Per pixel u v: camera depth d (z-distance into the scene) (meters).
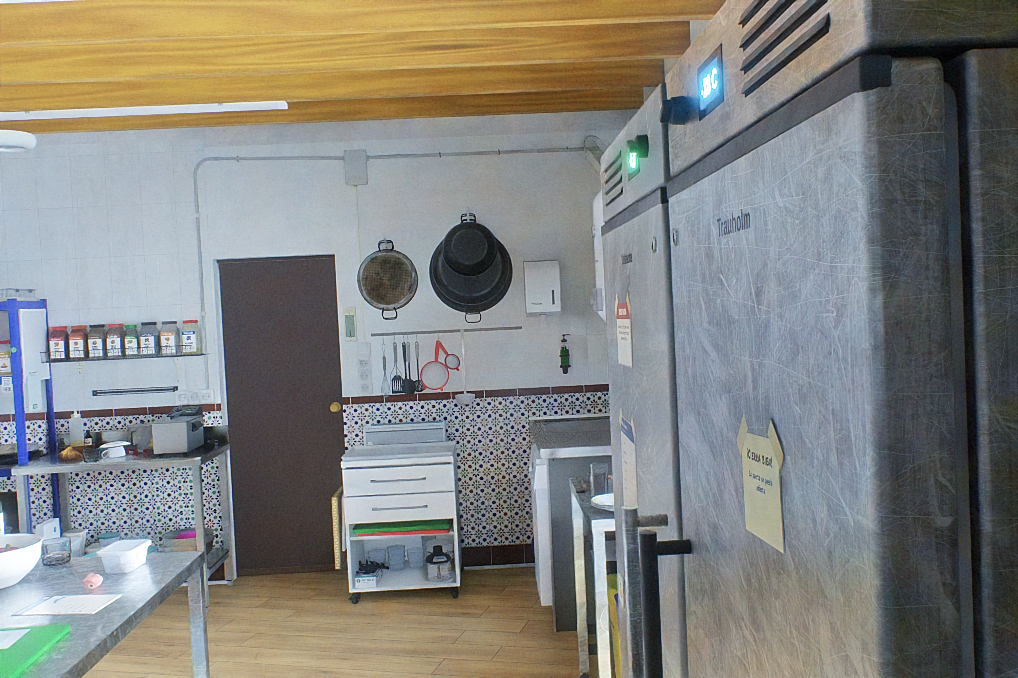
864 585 0.606
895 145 0.575
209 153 5.641
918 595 0.584
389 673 4.176
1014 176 0.578
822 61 0.645
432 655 4.367
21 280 5.626
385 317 5.705
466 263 5.501
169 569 2.719
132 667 4.397
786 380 0.743
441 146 5.682
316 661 4.362
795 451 0.729
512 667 4.177
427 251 5.700
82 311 5.643
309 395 5.799
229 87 4.485
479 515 5.756
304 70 3.947
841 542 0.642
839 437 0.637
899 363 0.579
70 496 5.675
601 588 3.225
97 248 5.634
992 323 0.580
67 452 5.207
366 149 5.669
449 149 5.684
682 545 1.128
